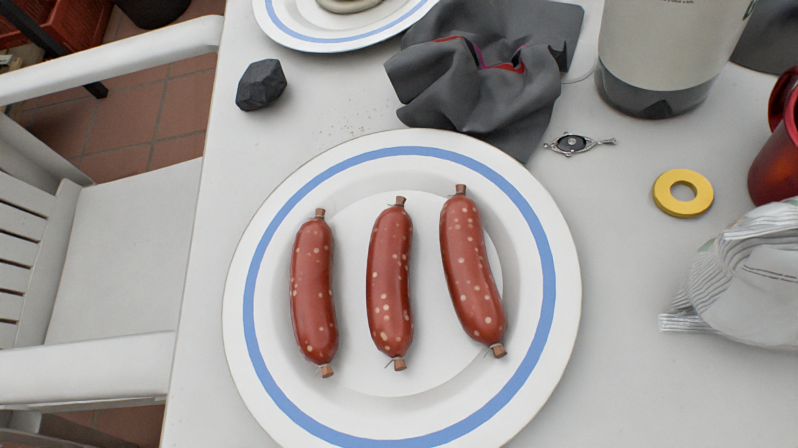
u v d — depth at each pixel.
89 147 1.621
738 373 0.308
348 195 0.422
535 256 0.354
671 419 0.305
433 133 0.419
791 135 0.287
